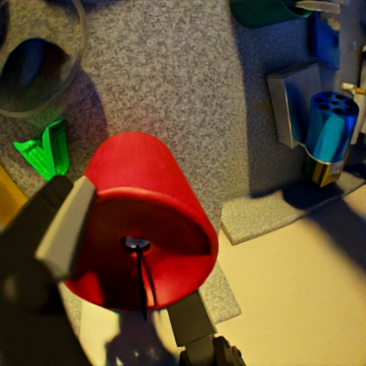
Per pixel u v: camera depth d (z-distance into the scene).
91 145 0.120
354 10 0.135
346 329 0.113
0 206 0.108
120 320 0.077
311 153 0.235
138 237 0.074
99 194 0.055
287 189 0.383
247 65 0.215
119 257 0.079
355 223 0.271
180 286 0.085
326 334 0.123
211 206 0.188
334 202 0.345
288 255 0.254
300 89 0.207
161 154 0.096
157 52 0.096
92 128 0.114
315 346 0.116
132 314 0.081
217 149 0.150
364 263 0.187
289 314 0.169
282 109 0.236
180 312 0.078
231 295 0.197
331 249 0.239
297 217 0.308
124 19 0.077
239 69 0.217
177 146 0.139
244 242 0.296
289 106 0.220
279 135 0.286
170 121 0.126
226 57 0.106
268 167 0.341
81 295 0.063
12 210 0.114
